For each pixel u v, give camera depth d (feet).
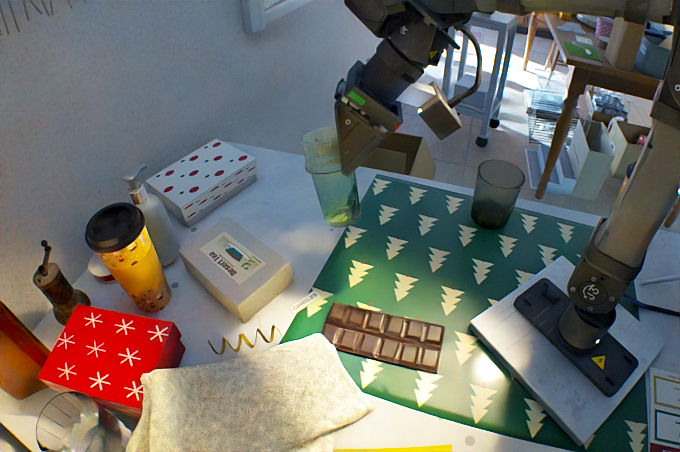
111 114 2.077
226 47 3.020
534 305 1.632
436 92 1.480
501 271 1.900
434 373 1.495
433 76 9.773
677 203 5.107
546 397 1.326
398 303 1.776
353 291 1.834
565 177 5.907
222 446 1.175
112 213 1.515
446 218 2.210
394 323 1.661
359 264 1.962
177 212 2.132
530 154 6.936
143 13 2.102
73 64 1.734
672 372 1.366
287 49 4.040
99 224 1.463
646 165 0.958
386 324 1.672
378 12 1.336
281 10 3.486
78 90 1.809
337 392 1.389
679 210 5.097
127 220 1.482
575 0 0.880
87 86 1.860
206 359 1.547
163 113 2.514
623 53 4.036
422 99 1.488
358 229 2.154
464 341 1.607
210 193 2.195
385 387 1.459
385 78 1.405
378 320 1.675
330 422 1.269
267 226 2.179
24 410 1.262
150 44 2.234
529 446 1.228
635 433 1.193
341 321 1.683
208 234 1.925
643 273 1.825
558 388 1.349
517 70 10.309
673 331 1.528
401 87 1.438
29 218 1.657
